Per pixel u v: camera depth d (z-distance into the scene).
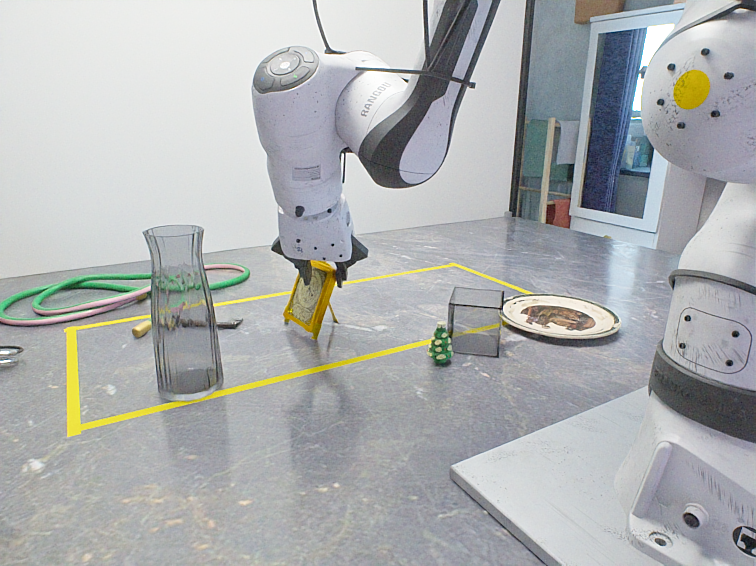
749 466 0.359
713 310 0.364
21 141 1.049
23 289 1.033
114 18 1.069
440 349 0.723
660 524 0.412
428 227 1.607
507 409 0.626
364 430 0.583
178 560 0.410
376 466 0.524
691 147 0.297
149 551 0.418
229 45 1.196
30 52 1.015
